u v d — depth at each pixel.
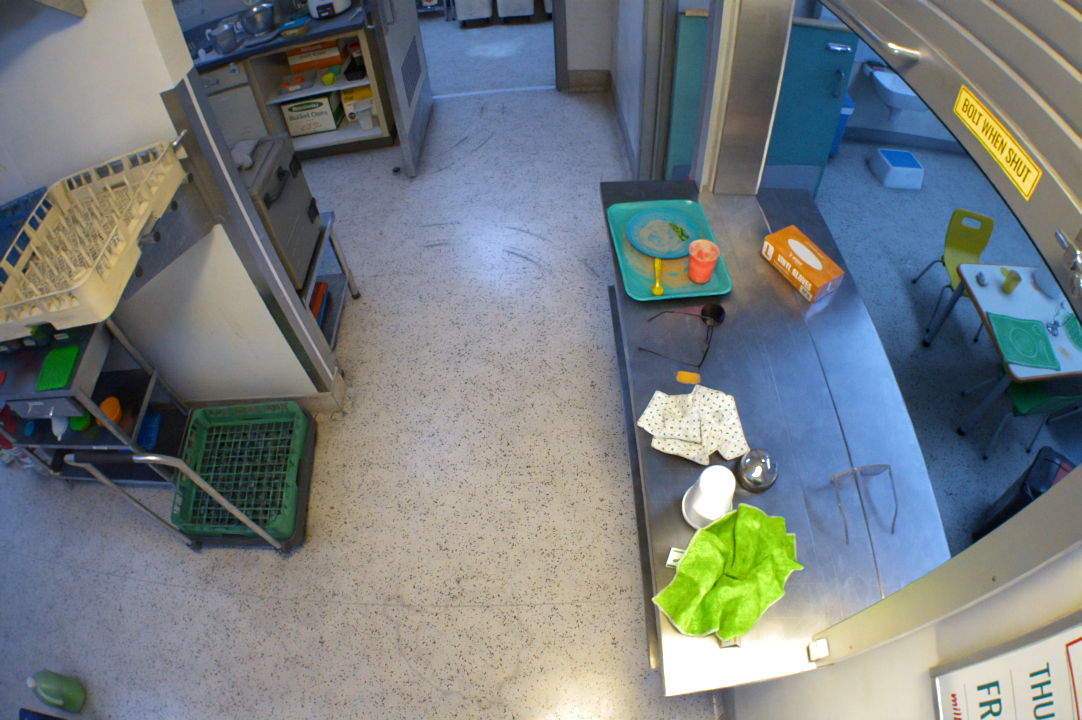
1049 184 0.345
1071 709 0.291
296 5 2.919
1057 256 0.352
